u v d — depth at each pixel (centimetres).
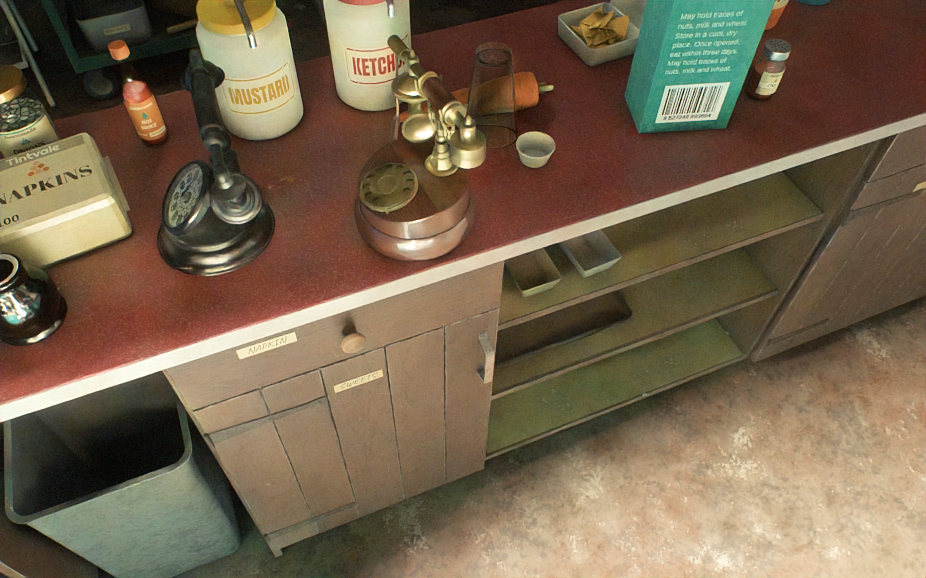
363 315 105.1
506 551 166.5
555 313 162.5
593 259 138.6
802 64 128.1
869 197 140.3
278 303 96.0
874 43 132.0
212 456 159.1
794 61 128.7
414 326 112.5
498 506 173.1
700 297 165.4
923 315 207.0
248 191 86.3
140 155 114.3
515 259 138.7
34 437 137.6
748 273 169.7
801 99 122.0
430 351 120.1
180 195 96.8
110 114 120.6
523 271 136.8
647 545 167.1
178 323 94.1
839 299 176.0
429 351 120.0
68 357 90.9
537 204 107.0
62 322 93.8
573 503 173.4
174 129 118.1
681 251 139.8
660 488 175.5
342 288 97.5
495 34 134.4
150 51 259.3
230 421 112.6
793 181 151.7
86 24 248.5
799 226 146.0
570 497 174.3
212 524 149.4
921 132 128.7
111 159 113.7
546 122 118.6
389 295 100.3
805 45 131.7
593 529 169.5
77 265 100.3
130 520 133.8
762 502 173.2
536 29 135.4
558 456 180.9
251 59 104.0
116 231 100.9
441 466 158.4
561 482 176.7
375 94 117.4
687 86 109.9
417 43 132.8
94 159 101.4
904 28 134.9
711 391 192.1
